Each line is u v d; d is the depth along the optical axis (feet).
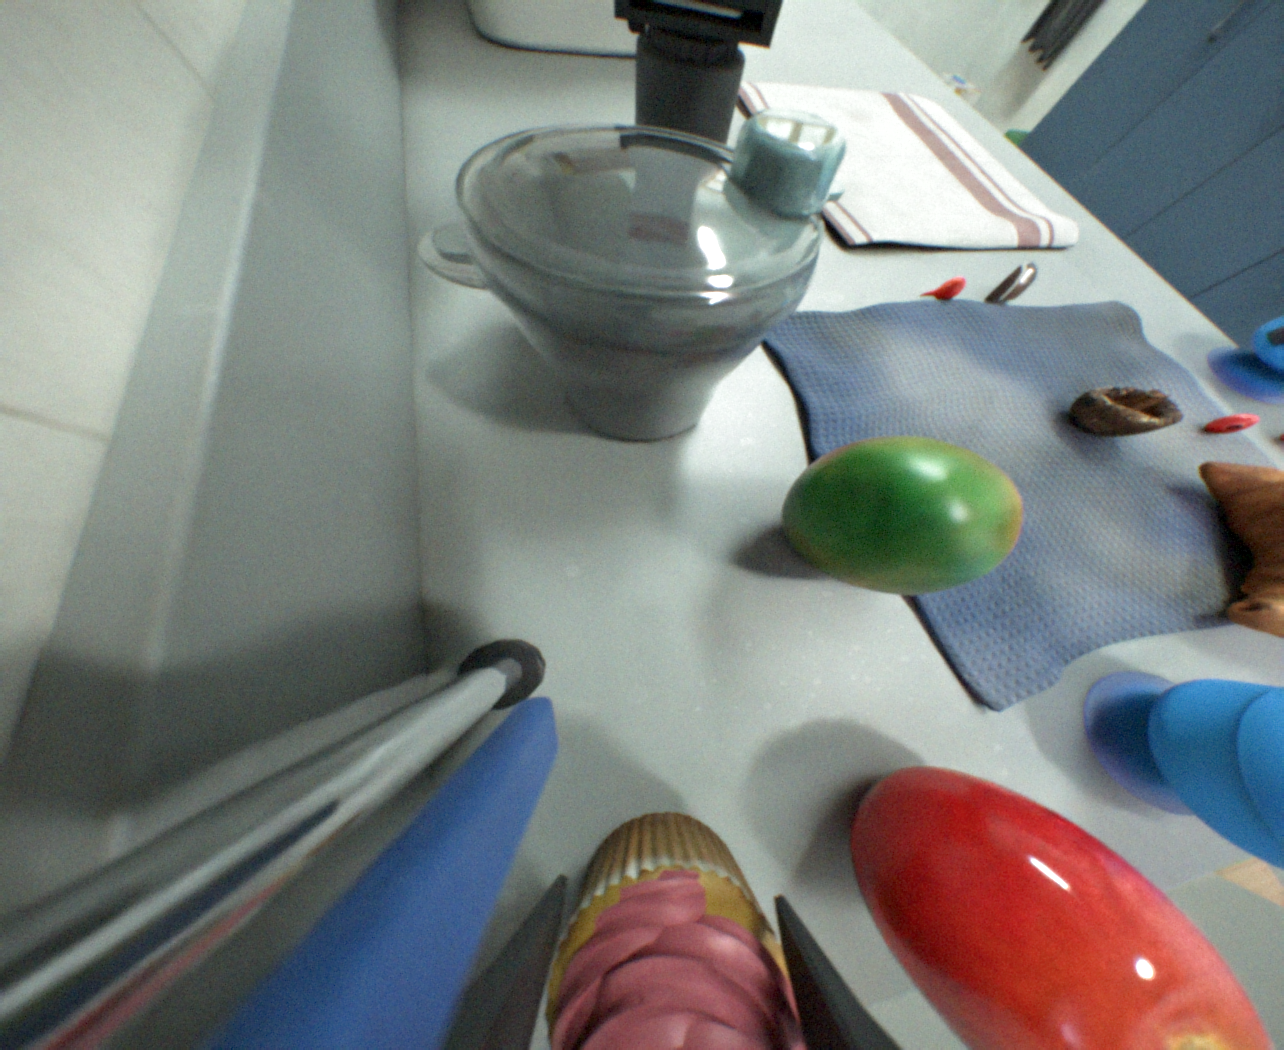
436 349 0.523
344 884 0.226
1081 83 3.072
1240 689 0.349
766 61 1.051
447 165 0.694
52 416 0.185
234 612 0.201
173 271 0.246
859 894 0.335
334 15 0.525
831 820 0.355
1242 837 0.309
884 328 0.630
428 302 0.556
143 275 0.242
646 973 0.205
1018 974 0.193
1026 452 0.562
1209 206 2.626
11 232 0.186
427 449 0.461
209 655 0.184
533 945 0.200
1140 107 2.813
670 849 0.281
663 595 0.422
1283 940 0.480
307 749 0.223
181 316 0.233
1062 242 0.801
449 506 0.435
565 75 0.885
